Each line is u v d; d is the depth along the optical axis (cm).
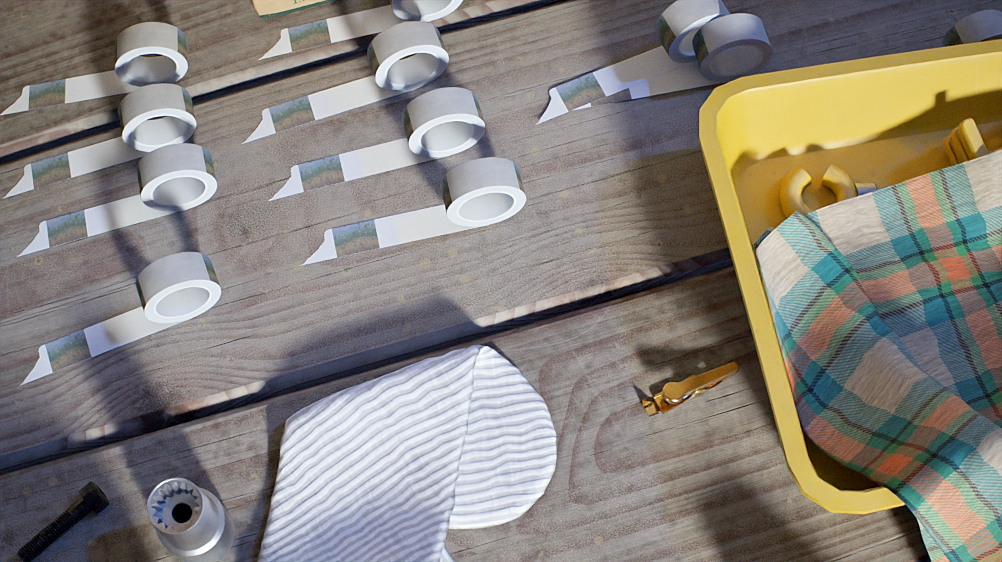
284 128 67.8
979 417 54.8
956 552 54.4
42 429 62.3
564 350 62.5
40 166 67.7
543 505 59.8
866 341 59.4
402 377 60.7
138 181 64.3
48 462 61.9
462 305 63.7
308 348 63.2
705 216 64.9
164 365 63.2
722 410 61.1
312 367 62.9
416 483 59.4
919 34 68.4
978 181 61.6
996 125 65.6
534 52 68.8
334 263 64.8
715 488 59.7
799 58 68.1
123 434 62.7
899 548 58.2
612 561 58.7
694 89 67.6
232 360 63.2
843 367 59.6
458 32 69.5
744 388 61.4
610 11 69.6
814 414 59.1
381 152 67.0
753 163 65.3
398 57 65.4
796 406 58.7
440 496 58.8
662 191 65.5
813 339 60.5
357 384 62.4
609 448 60.7
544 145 66.7
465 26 70.7
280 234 65.5
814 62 67.9
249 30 70.1
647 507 59.6
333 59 70.0
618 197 65.5
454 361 60.9
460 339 63.9
